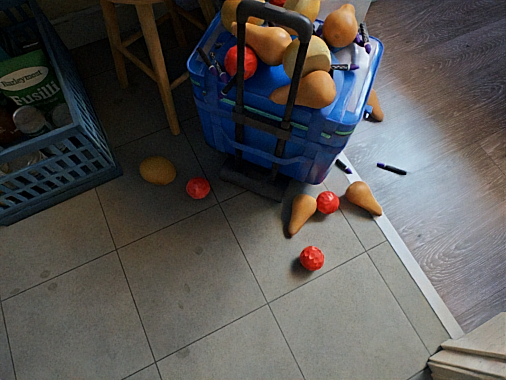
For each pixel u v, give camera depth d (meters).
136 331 0.801
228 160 0.911
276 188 0.879
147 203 0.927
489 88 1.107
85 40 1.133
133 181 0.952
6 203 0.806
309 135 0.670
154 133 1.014
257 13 0.447
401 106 1.071
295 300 0.835
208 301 0.830
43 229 0.893
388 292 0.846
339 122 0.610
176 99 1.064
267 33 0.571
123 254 0.871
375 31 1.197
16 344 0.785
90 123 0.827
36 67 0.782
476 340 0.745
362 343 0.799
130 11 1.116
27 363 0.770
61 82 0.733
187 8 1.206
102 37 1.152
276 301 0.833
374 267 0.870
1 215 0.841
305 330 0.808
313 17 0.610
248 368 0.774
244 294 0.838
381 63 1.139
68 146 0.737
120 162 0.974
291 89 0.557
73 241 0.882
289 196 0.943
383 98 1.081
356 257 0.879
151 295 0.833
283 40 0.568
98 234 0.890
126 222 0.905
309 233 0.902
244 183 0.894
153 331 0.801
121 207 0.921
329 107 0.610
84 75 1.095
